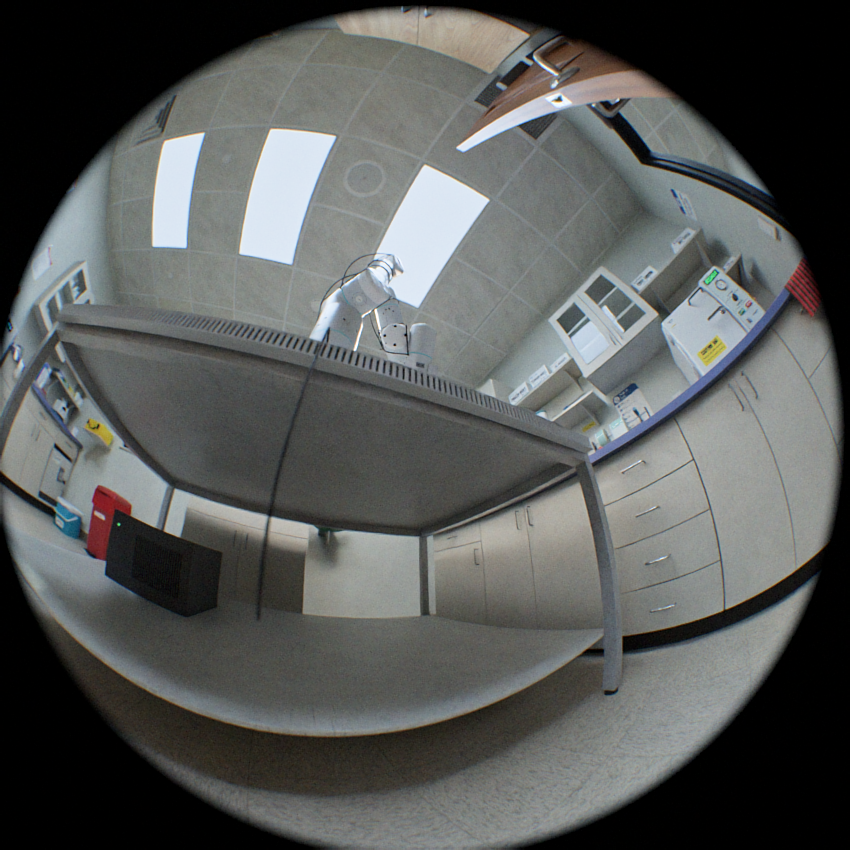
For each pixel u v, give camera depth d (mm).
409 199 1249
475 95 462
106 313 174
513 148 822
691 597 327
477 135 412
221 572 1032
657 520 574
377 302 649
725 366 354
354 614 1731
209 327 302
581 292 1338
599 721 176
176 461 773
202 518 1124
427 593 1404
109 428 1139
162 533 467
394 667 445
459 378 2866
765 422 204
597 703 254
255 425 563
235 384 434
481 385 2865
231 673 219
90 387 285
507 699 450
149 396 419
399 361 956
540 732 229
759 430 230
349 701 249
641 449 709
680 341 597
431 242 1556
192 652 217
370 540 2177
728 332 356
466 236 1502
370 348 2463
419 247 1592
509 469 808
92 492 799
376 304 658
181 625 309
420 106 583
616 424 1125
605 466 851
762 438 216
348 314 565
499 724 315
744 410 296
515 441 564
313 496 1026
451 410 504
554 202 1140
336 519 1386
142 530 421
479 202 1248
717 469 388
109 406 410
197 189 711
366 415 544
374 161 970
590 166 761
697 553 379
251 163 740
